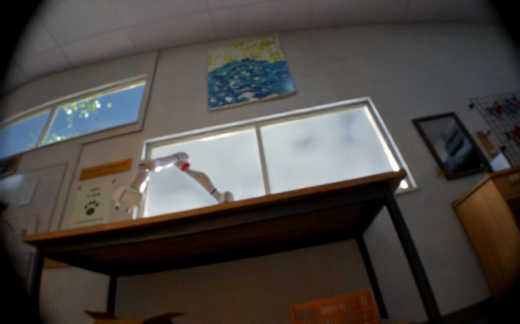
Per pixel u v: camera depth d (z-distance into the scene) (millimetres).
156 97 2836
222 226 1088
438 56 2666
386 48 2830
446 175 1854
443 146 2010
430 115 2218
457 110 2213
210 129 2490
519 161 1790
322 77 2666
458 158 1930
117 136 2564
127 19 3008
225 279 1675
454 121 2135
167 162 1520
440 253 1578
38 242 1127
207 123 2500
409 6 2920
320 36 3104
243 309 1558
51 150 2612
